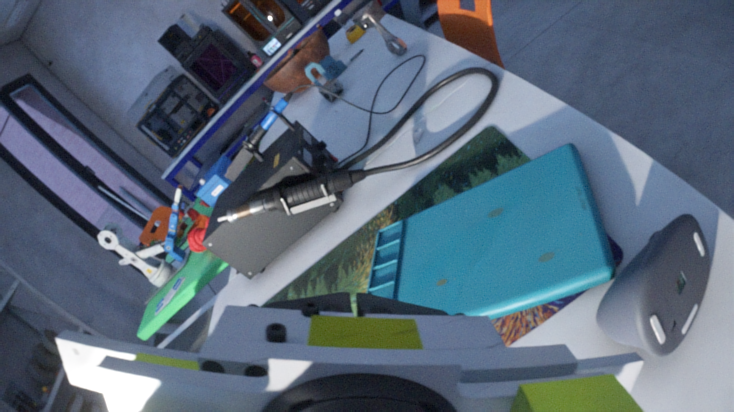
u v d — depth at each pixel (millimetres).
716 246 257
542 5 2468
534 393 87
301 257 746
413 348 94
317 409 77
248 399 89
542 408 82
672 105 1237
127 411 90
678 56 1335
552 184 412
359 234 657
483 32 1018
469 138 621
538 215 400
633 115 1359
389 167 679
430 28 3738
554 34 2128
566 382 91
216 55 4123
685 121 1156
